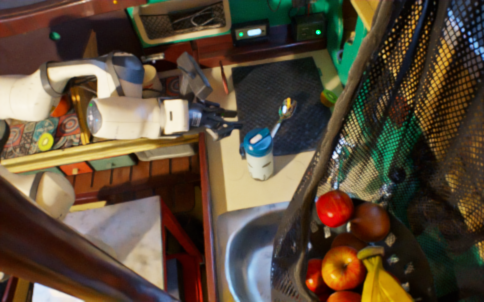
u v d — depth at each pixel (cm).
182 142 111.7
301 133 98.7
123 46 113.2
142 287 25.7
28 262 13.9
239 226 84.6
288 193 88.6
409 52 33.5
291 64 115.4
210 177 93.5
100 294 20.0
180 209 124.9
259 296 88.4
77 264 17.1
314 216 64.7
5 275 59.9
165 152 133.4
